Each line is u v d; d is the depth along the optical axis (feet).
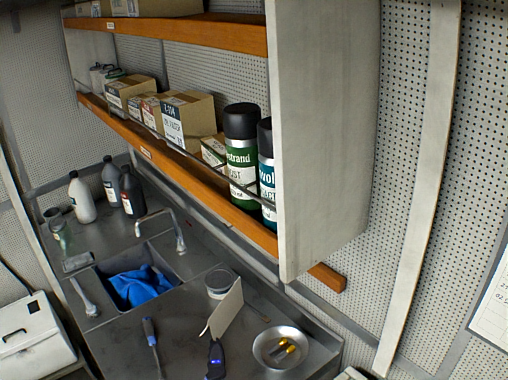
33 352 4.655
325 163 1.873
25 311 4.986
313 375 3.010
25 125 4.637
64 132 5.073
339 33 1.603
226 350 3.366
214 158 2.729
